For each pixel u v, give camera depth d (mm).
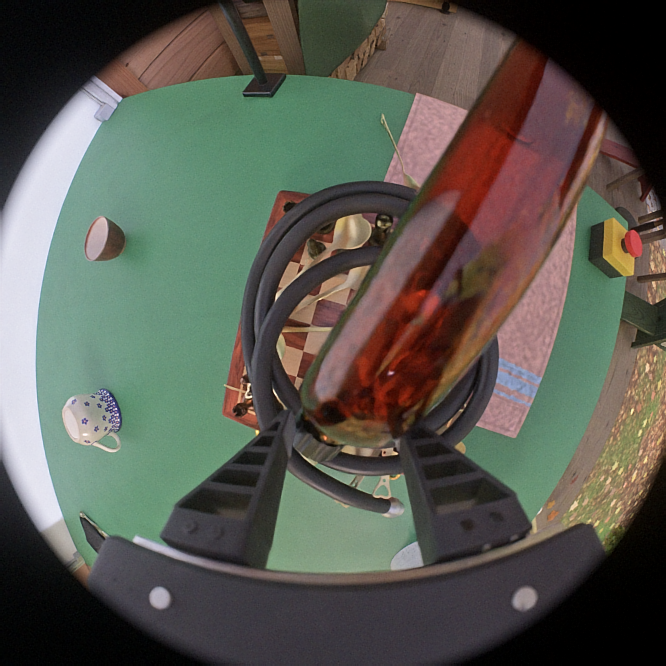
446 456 77
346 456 193
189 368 332
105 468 381
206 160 311
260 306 212
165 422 345
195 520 56
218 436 334
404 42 1026
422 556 57
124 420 358
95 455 383
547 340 272
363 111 282
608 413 1049
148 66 369
